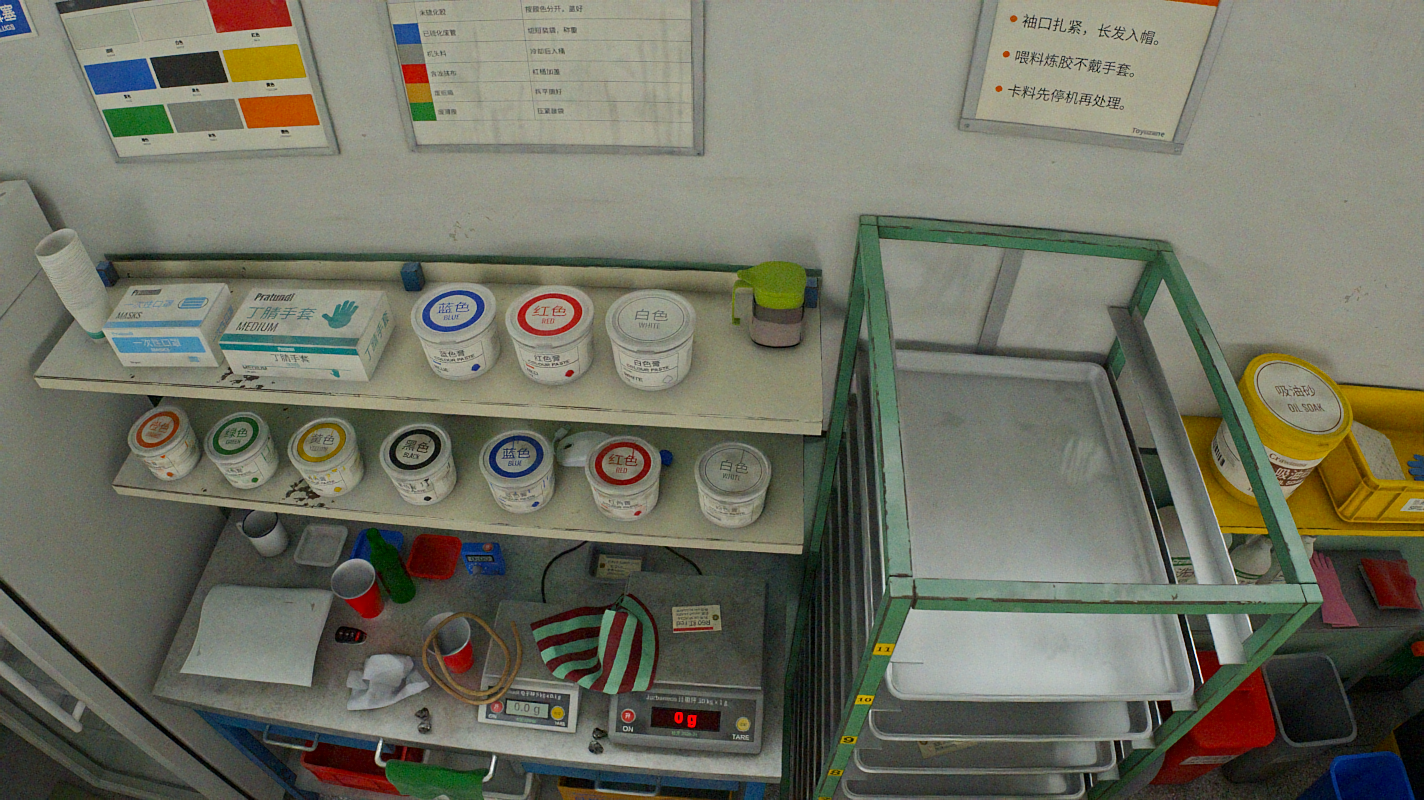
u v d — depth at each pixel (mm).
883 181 1213
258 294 1260
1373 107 1016
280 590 1697
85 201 1314
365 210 1311
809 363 1253
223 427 1444
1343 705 1997
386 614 1730
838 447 1603
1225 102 1052
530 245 1346
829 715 1567
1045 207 1217
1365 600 1705
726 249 1327
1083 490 1246
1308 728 2124
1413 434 1459
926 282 1342
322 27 1078
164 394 1246
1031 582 830
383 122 1190
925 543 1186
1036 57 1040
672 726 1520
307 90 1147
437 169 1248
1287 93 1026
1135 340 1280
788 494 1467
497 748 1541
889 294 1367
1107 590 821
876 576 1154
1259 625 1679
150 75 1126
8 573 1238
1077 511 1220
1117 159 1143
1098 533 1193
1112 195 1188
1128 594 817
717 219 1287
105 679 1506
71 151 1235
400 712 1583
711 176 1231
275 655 1583
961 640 1082
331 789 2076
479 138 1199
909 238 1246
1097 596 816
